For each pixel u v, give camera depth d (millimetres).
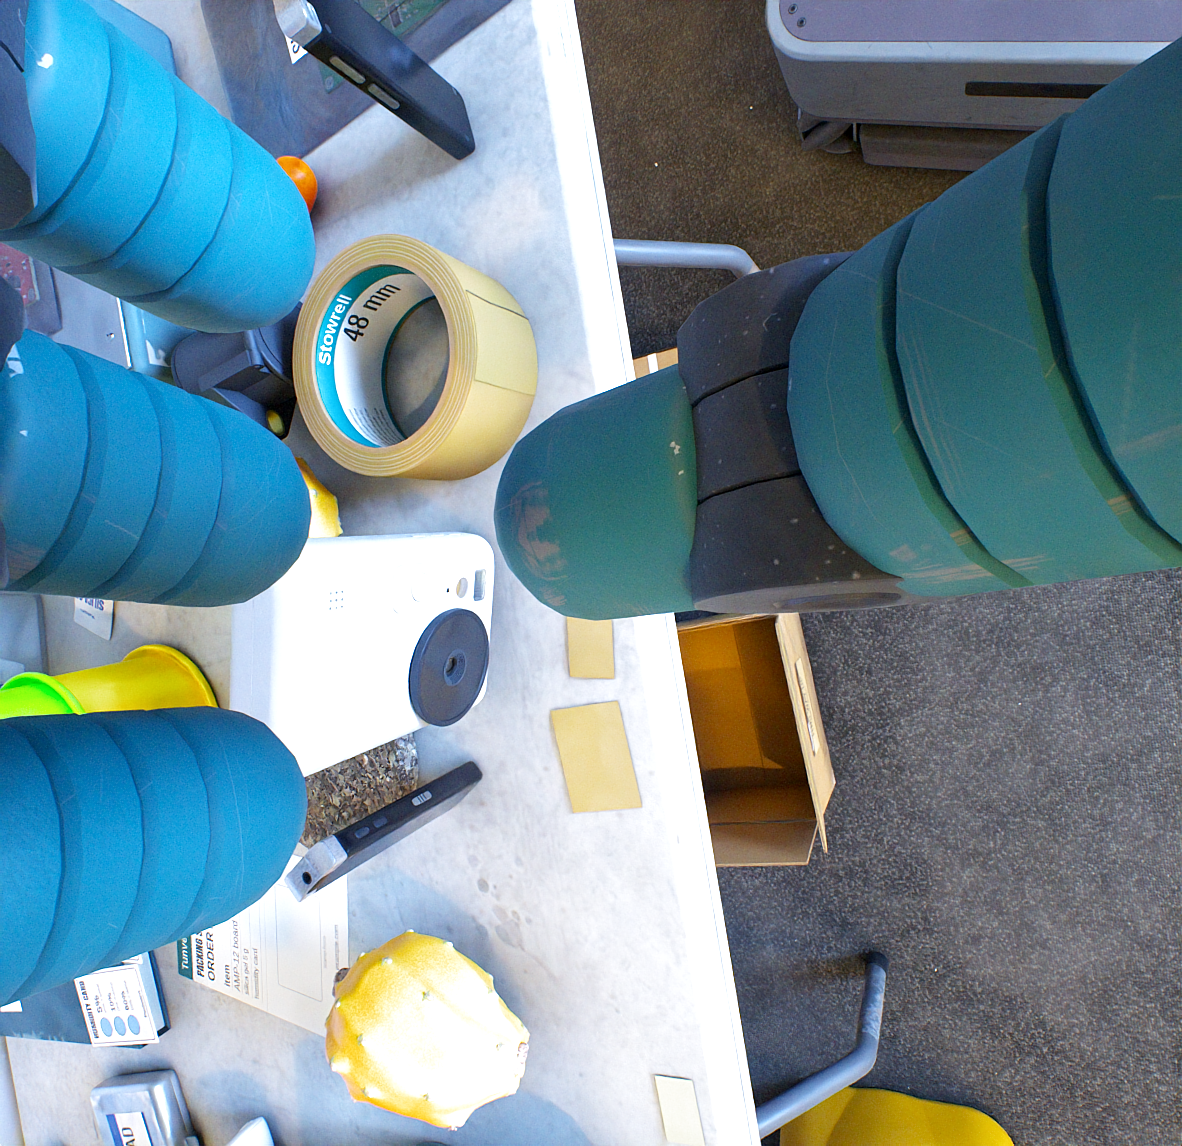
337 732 254
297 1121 434
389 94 276
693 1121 319
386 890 388
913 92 700
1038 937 916
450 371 285
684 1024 318
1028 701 899
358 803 371
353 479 373
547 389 321
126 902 65
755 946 1079
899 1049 1002
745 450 69
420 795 311
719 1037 319
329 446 315
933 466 52
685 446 76
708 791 1082
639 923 324
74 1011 491
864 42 665
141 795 68
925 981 979
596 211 326
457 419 285
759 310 70
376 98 276
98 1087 495
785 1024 1069
